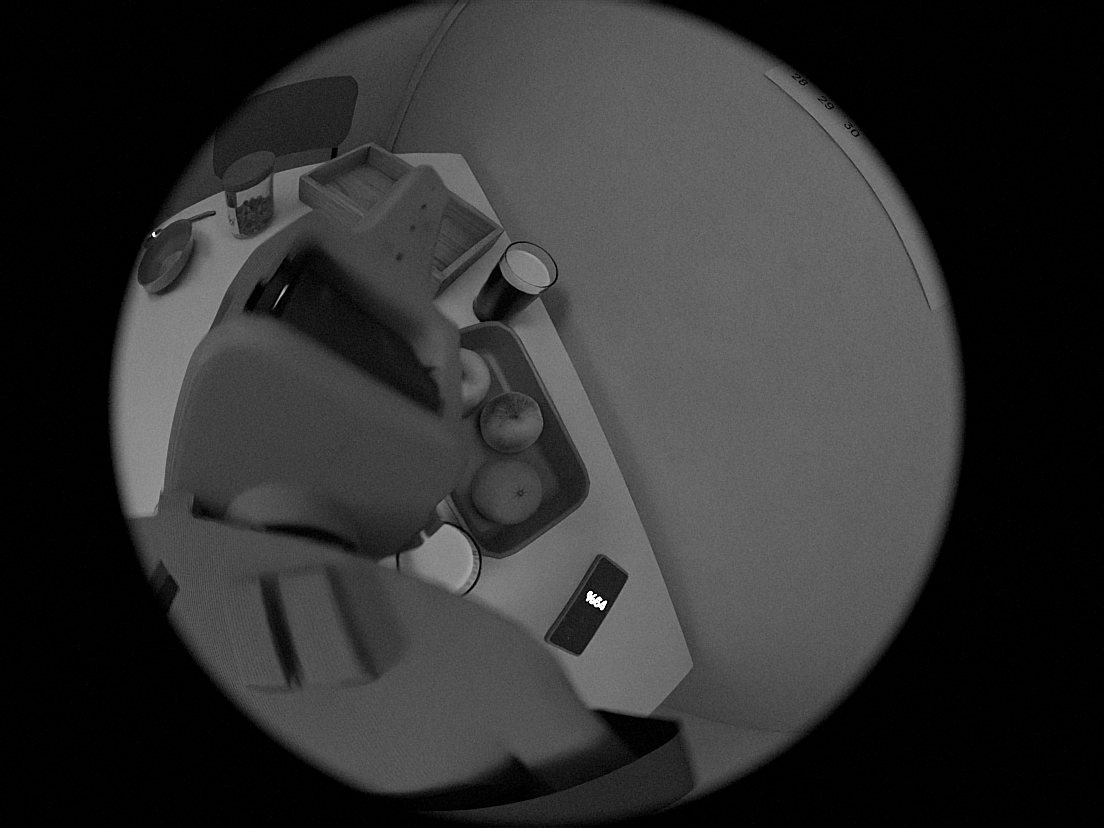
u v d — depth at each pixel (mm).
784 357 281
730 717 449
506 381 433
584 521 445
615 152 333
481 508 332
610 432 536
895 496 183
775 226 233
